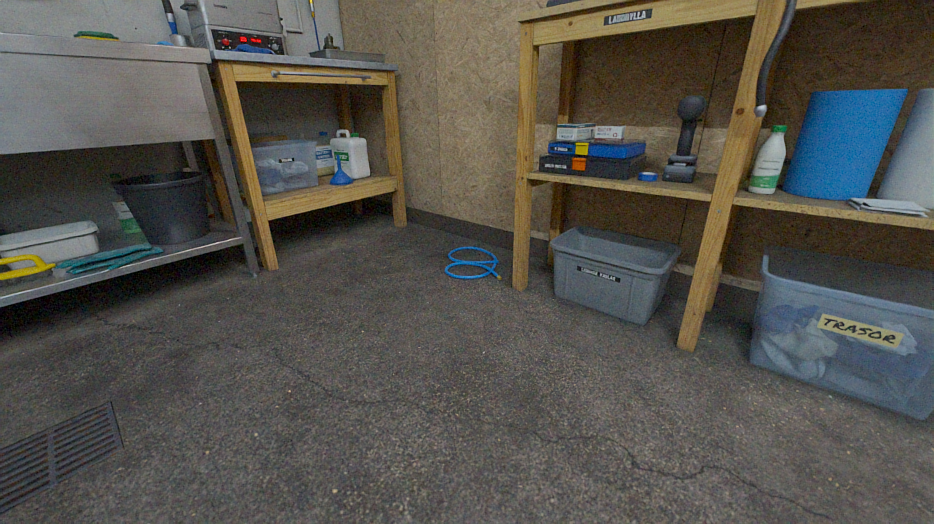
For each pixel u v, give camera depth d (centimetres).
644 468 72.5
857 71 90.4
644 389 92.3
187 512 66.5
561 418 84.4
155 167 168.2
